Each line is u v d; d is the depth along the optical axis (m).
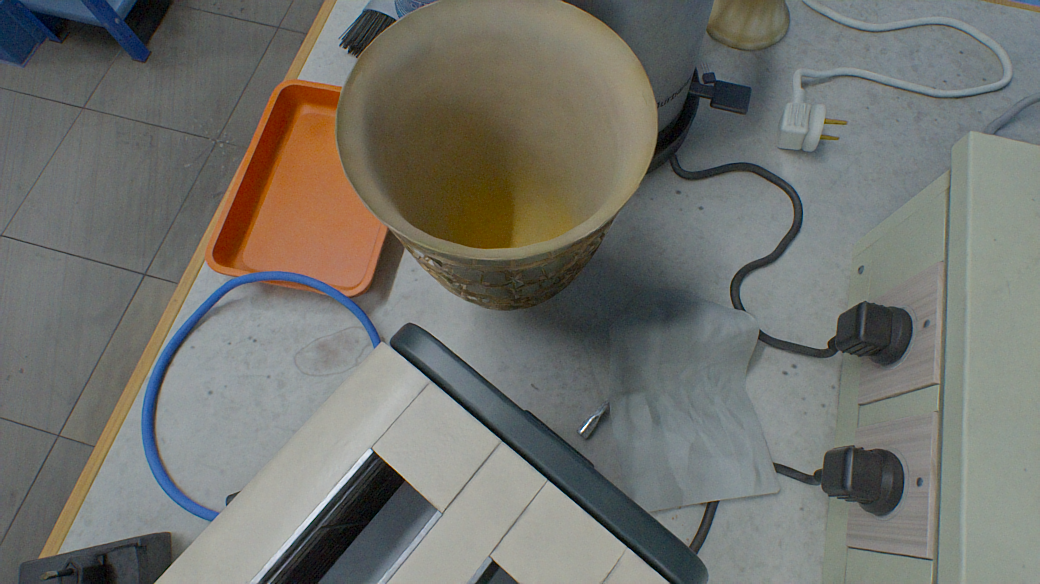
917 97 0.483
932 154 0.464
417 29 0.283
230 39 1.591
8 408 1.249
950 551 0.242
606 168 0.313
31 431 1.232
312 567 0.276
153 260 1.367
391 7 0.492
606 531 0.195
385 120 0.290
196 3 1.634
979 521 0.240
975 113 0.478
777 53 0.498
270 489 0.203
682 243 0.437
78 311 1.324
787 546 0.366
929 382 0.301
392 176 0.303
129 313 1.323
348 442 0.206
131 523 0.369
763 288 0.425
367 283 0.398
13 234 1.389
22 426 1.236
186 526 0.369
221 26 1.607
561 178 0.374
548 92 0.324
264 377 0.401
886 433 0.327
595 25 0.279
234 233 0.427
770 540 0.367
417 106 0.311
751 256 0.433
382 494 0.300
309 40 0.502
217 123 1.498
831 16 0.507
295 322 0.415
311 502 0.199
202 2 1.635
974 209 0.289
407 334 0.224
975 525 0.239
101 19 1.430
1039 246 0.282
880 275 0.383
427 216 0.360
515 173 0.391
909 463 0.300
